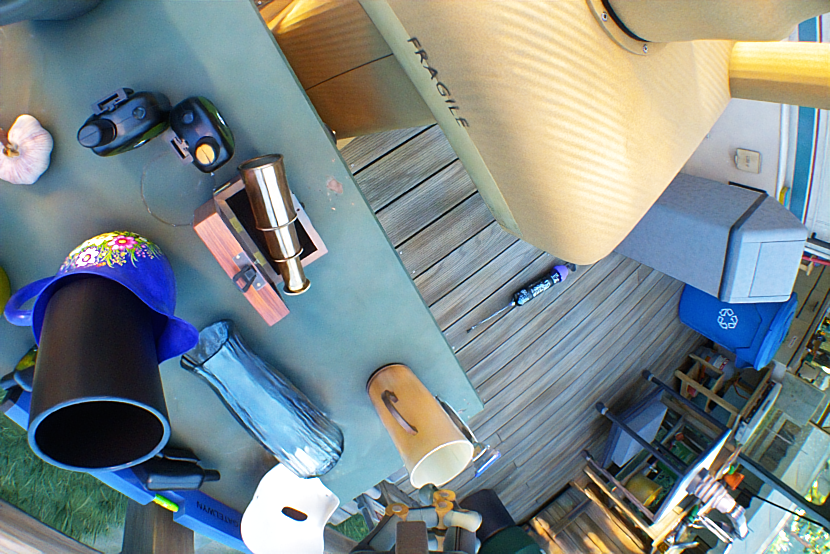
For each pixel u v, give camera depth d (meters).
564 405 2.134
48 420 0.164
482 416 1.817
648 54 0.189
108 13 0.243
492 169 0.262
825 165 1.038
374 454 0.528
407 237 1.294
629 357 2.302
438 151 1.232
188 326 0.237
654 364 2.559
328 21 0.363
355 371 0.459
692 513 2.003
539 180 0.223
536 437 2.140
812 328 2.266
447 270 1.406
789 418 5.214
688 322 2.364
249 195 0.288
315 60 0.462
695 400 3.042
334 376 0.450
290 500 0.456
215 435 0.413
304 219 0.338
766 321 1.758
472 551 0.171
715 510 4.918
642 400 2.254
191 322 0.360
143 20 0.257
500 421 1.902
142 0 0.251
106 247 0.236
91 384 0.151
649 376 2.432
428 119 0.389
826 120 0.955
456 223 1.352
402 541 0.139
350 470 0.521
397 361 0.479
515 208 0.277
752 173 1.343
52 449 0.155
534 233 0.280
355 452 0.511
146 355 0.197
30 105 0.239
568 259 0.265
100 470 0.175
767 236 1.025
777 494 3.875
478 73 0.190
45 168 0.245
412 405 0.414
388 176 1.194
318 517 0.460
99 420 0.198
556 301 1.732
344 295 0.418
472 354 1.617
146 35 0.262
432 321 0.479
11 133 0.214
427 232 1.317
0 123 0.232
